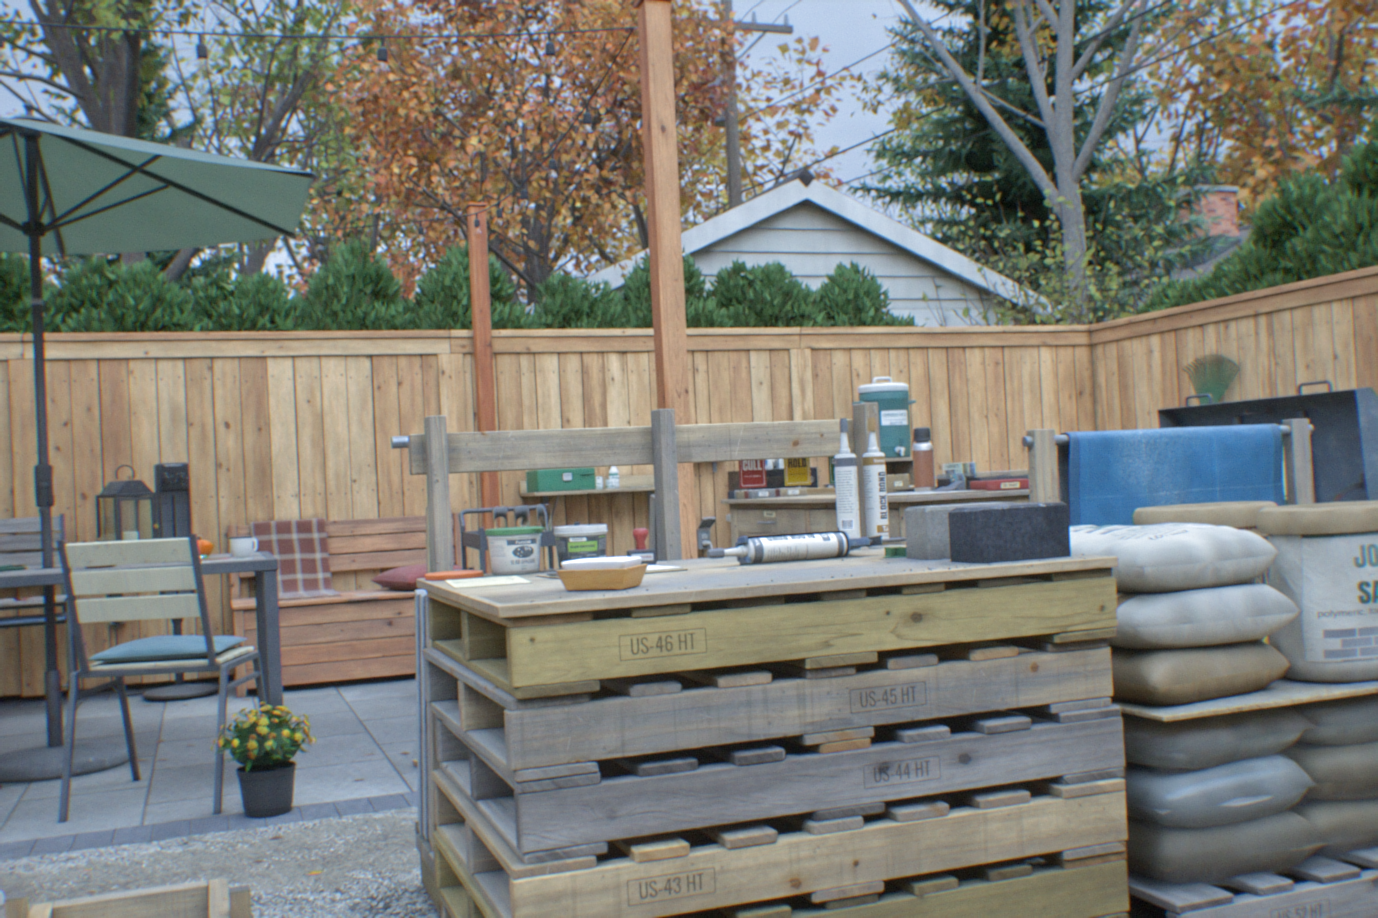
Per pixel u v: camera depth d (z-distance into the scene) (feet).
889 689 7.303
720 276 31.882
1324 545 8.798
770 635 7.028
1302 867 8.538
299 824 12.740
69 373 22.482
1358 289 22.661
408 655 22.297
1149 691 8.210
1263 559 8.697
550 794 6.620
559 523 25.299
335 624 21.908
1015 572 7.523
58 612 22.300
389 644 22.195
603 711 6.732
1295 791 8.474
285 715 13.180
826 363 27.346
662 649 6.820
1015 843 7.461
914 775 7.309
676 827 6.836
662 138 14.572
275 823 12.824
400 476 24.309
